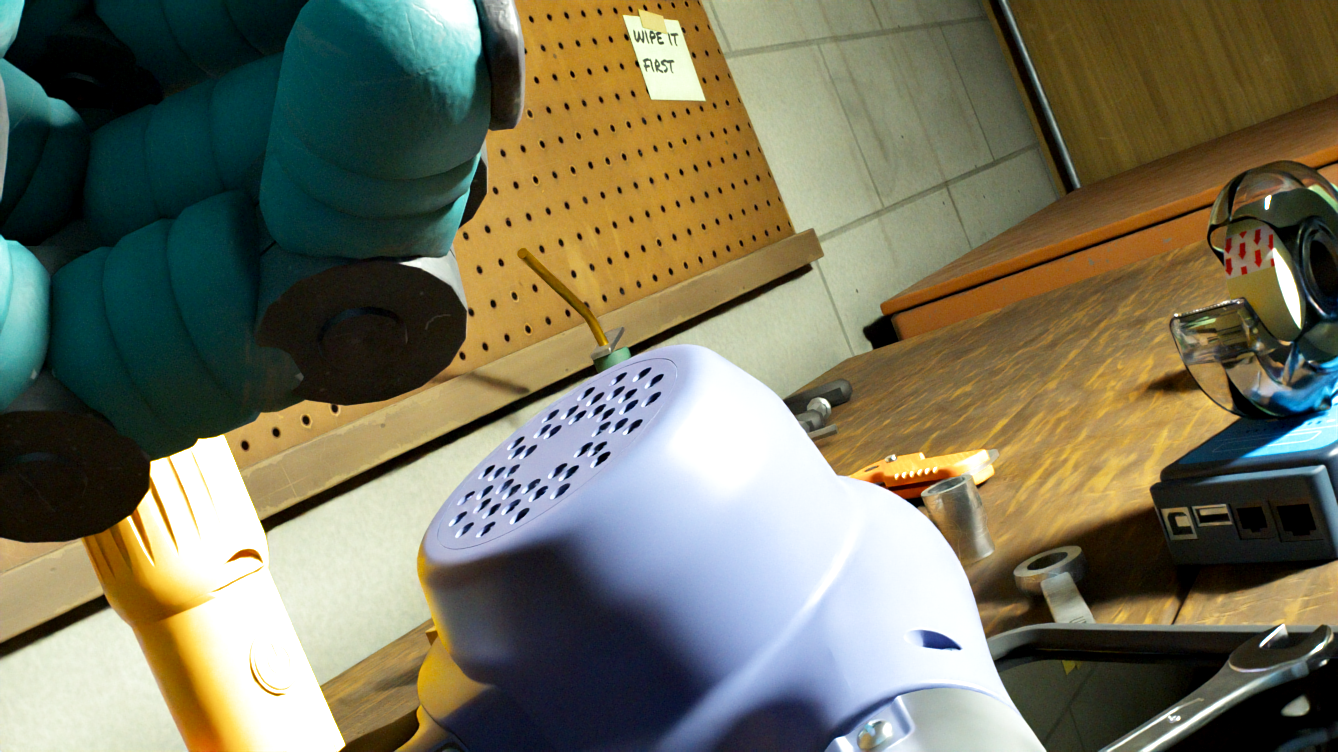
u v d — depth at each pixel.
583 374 1.109
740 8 1.493
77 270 0.098
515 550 0.223
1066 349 0.954
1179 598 0.424
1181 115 2.029
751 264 1.303
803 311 1.409
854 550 0.239
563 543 0.220
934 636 0.216
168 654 0.379
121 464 0.099
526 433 0.269
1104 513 0.544
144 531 0.373
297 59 0.085
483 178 0.110
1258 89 1.962
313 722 0.393
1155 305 0.986
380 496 0.909
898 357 1.281
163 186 0.108
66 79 0.117
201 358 0.095
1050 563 0.494
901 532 0.244
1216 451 0.444
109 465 0.099
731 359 1.281
